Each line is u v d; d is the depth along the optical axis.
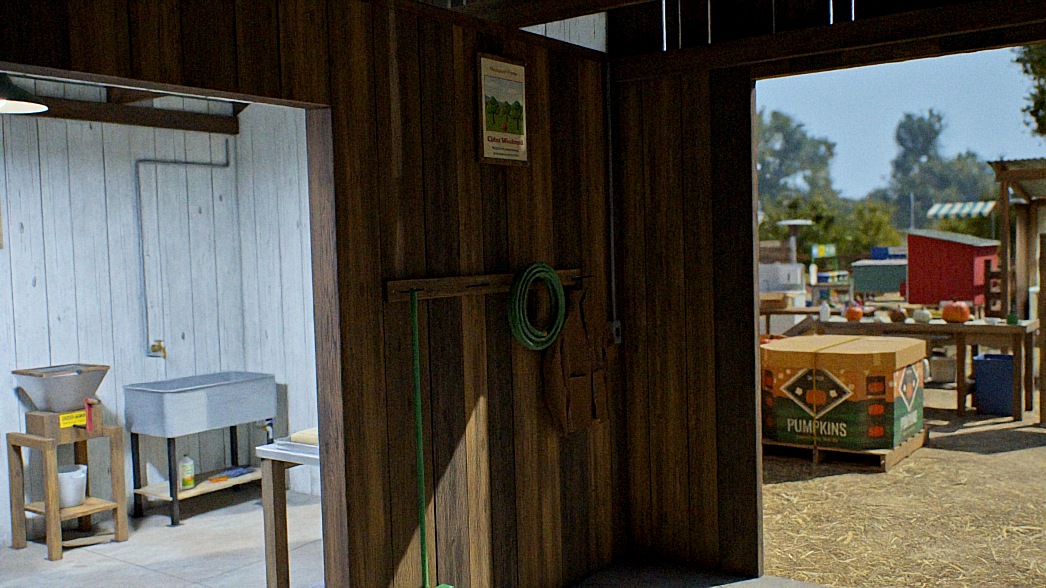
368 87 3.625
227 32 3.119
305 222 6.594
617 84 5.080
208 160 6.800
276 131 6.713
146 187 6.418
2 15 2.548
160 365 6.513
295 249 6.672
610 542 5.066
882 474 6.840
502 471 4.311
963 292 15.225
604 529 5.017
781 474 6.925
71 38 2.699
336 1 3.493
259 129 6.820
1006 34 4.004
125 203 6.295
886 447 7.039
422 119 3.865
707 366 4.890
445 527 3.999
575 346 4.623
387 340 3.719
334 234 3.508
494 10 4.384
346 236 3.542
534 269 4.286
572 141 4.739
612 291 5.013
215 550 5.512
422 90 3.863
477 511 4.171
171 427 5.979
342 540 3.582
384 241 3.702
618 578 4.858
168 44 2.946
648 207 5.035
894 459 7.050
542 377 4.553
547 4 4.214
